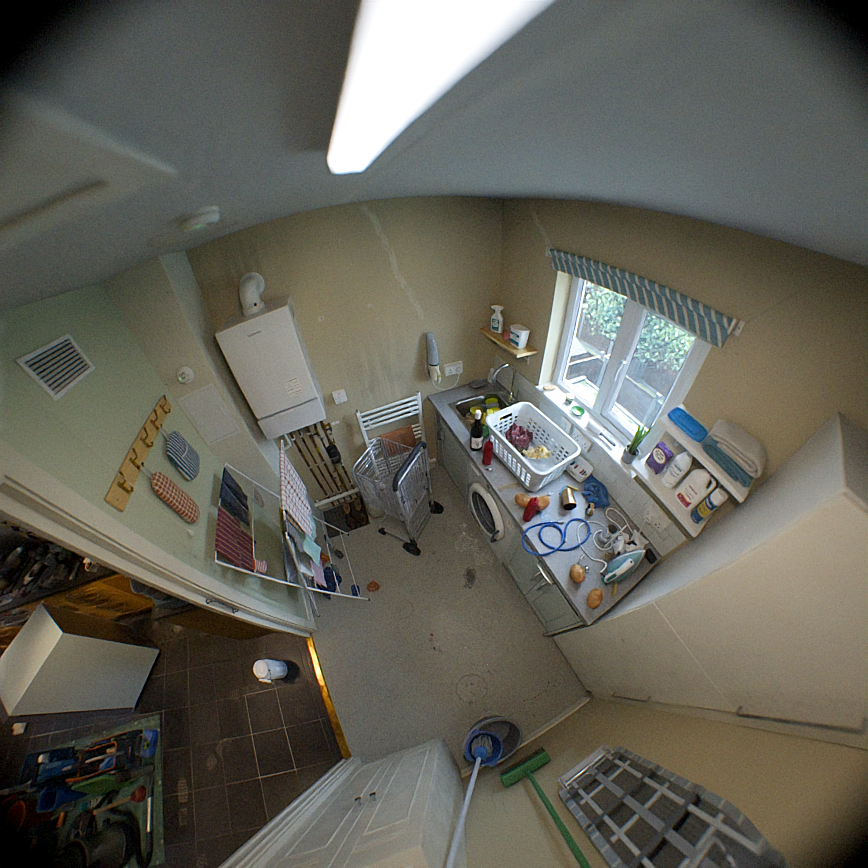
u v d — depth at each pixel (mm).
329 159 253
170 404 921
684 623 539
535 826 410
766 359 508
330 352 1580
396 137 256
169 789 603
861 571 156
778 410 511
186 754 790
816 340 354
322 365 1611
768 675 284
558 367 1741
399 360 1854
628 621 791
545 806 483
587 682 1187
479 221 1373
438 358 1986
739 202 249
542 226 1175
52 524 298
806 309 353
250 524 1480
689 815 210
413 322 1704
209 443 1228
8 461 208
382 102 104
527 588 1652
